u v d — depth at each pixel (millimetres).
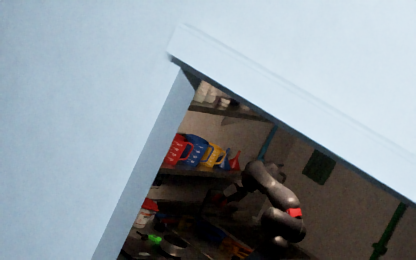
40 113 3864
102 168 3707
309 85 3252
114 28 3671
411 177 2999
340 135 3122
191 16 3492
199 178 6373
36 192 3878
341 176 6753
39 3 3863
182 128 6060
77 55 3765
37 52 3870
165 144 3676
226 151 6224
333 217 6788
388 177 3038
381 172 3050
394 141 3098
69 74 3786
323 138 3154
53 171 3832
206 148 5968
